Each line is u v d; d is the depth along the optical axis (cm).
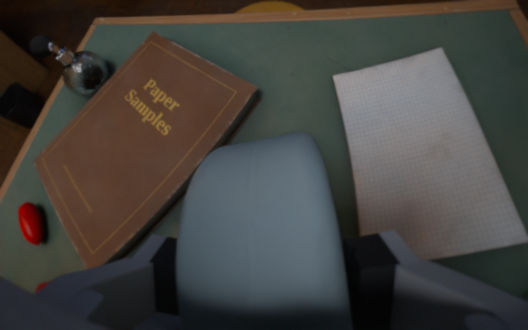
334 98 26.5
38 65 177.8
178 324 15.1
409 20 26.9
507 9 18.9
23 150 42.4
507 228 8.5
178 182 25.3
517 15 17.6
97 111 37.7
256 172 5.7
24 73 167.8
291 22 36.9
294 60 32.6
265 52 35.7
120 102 37.0
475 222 10.3
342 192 19.3
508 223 8.7
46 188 31.1
